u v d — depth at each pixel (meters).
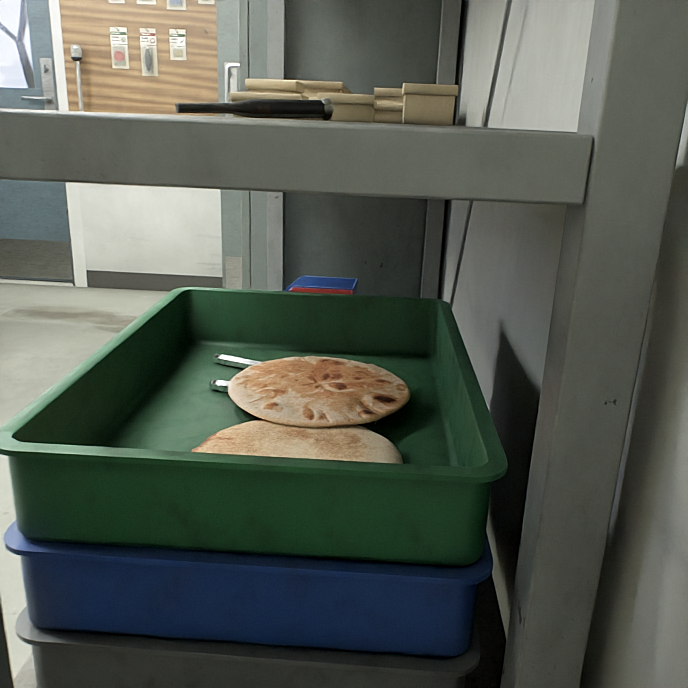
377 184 0.294
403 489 0.402
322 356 0.775
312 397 0.607
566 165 0.287
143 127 0.293
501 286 0.770
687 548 0.285
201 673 0.454
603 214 0.291
